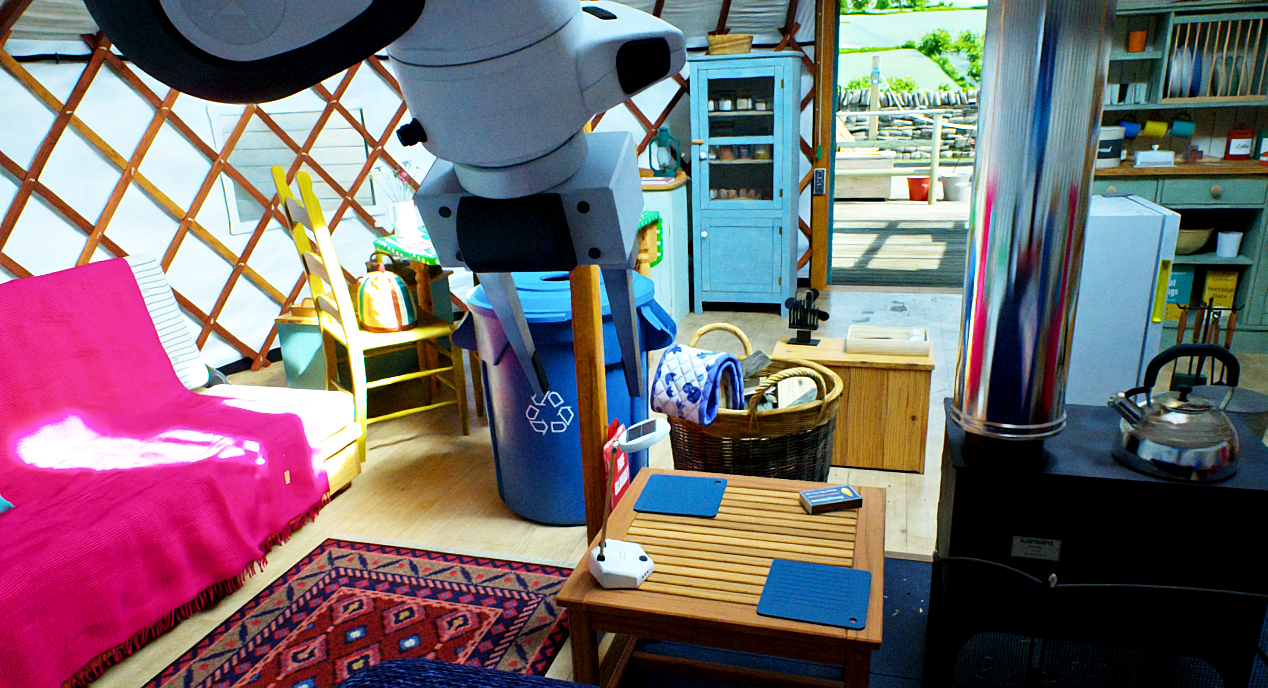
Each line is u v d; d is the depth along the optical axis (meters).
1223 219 4.169
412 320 3.237
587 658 1.528
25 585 1.786
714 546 1.629
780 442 2.187
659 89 5.156
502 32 0.335
